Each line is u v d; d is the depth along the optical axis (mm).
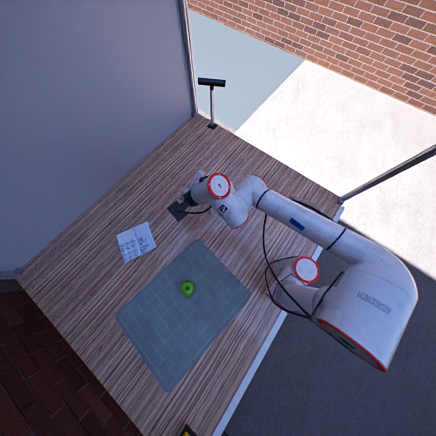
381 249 360
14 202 709
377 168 2145
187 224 1002
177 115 1178
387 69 2416
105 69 688
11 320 926
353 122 2413
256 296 870
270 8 2705
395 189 2041
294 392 1387
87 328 819
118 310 846
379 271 332
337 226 409
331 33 2494
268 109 2496
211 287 881
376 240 1825
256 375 1424
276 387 1398
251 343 800
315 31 2582
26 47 501
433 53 2085
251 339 806
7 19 450
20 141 612
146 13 687
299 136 2321
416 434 1303
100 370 763
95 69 662
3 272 842
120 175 1086
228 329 819
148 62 808
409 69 2293
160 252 945
